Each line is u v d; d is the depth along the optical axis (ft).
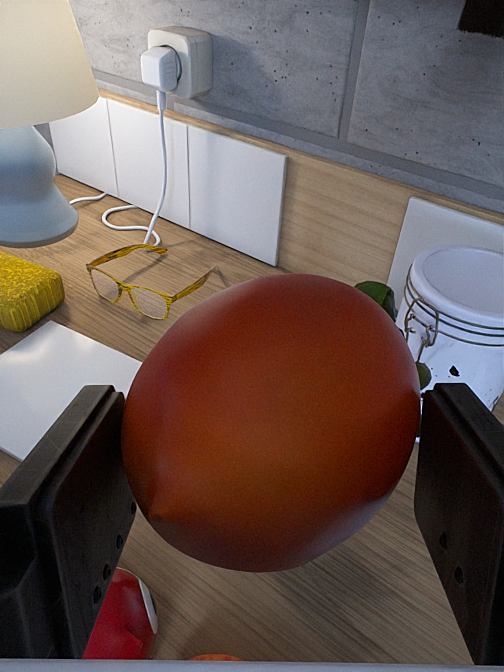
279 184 2.015
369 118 1.750
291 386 0.263
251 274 2.215
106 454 0.302
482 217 1.639
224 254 2.326
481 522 0.242
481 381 1.378
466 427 0.277
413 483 1.458
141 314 1.971
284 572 1.248
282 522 0.259
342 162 1.897
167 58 1.890
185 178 2.304
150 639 0.976
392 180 1.786
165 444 0.265
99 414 0.301
